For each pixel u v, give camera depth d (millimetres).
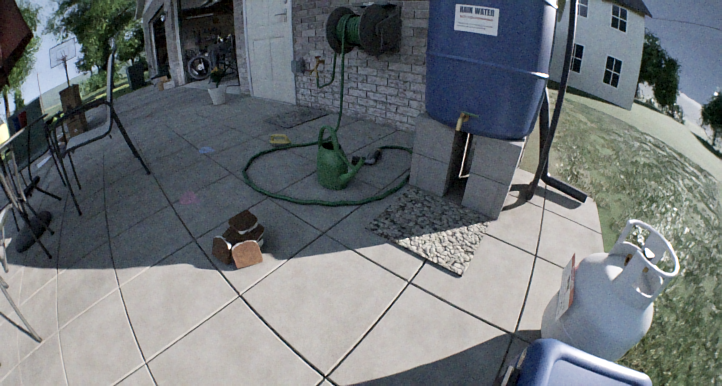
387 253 958
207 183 1353
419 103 1842
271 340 650
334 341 662
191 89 4475
